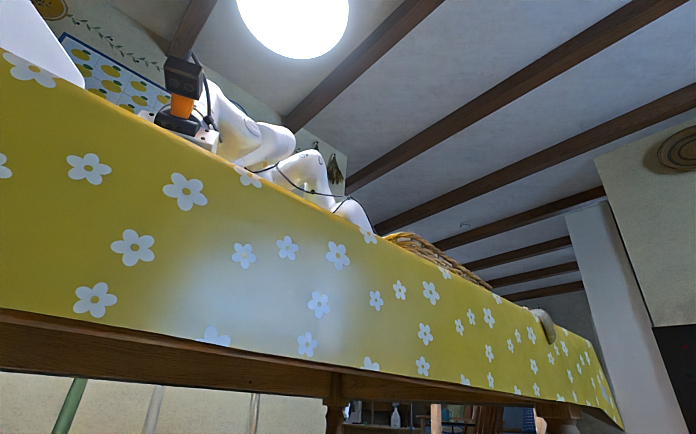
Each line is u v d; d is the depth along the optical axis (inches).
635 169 98.48
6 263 5.77
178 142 8.99
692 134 90.85
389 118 98.87
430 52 80.18
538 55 79.31
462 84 87.38
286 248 10.18
